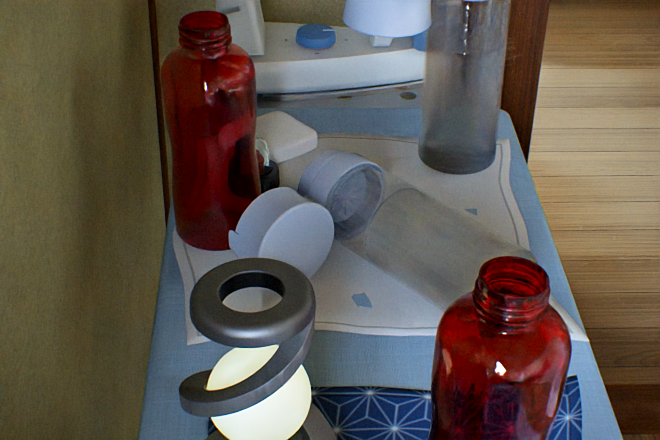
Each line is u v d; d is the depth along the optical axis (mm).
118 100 1116
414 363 833
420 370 826
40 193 750
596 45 3061
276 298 890
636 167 2543
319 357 836
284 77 1182
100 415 989
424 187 1030
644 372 1978
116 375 1087
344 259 935
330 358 835
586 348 852
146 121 1349
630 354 2016
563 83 2874
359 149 1080
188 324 863
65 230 836
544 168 2532
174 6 1387
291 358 607
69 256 851
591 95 2823
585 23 3177
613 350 2024
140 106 1292
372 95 1210
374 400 797
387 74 1207
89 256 940
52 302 786
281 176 1038
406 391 806
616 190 2463
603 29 3147
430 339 855
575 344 854
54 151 797
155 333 859
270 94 1193
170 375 817
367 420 781
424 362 834
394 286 906
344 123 1125
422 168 1055
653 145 2625
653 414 1892
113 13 1087
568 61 2978
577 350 848
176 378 814
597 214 2384
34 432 726
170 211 998
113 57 1085
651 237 2318
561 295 903
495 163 1064
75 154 879
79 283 892
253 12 1157
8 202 661
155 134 1445
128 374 1172
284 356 610
